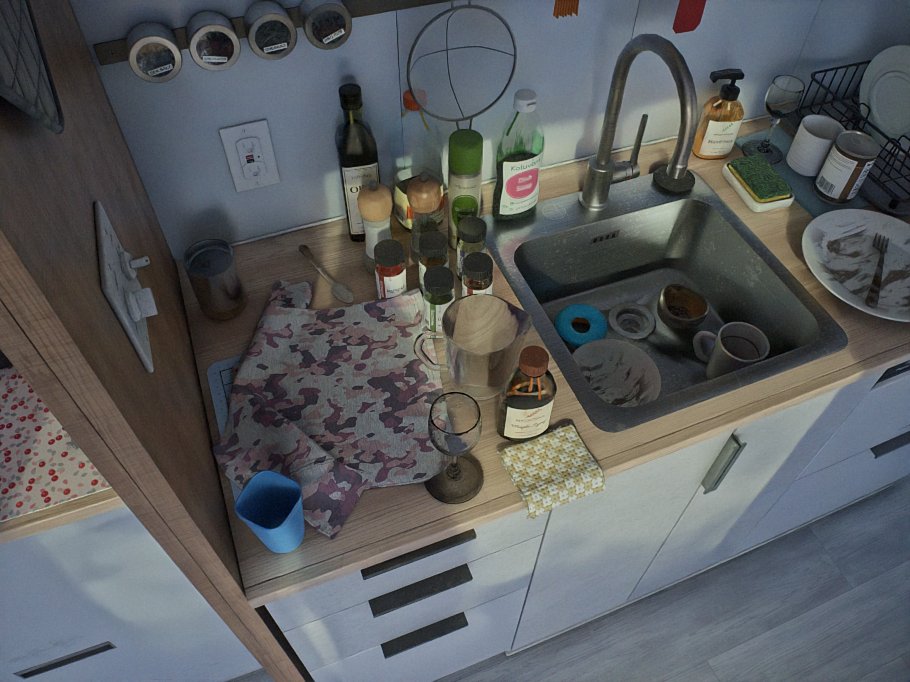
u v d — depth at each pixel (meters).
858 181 1.199
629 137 1.316
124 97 0.901
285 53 0.894
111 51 0.846
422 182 1.017
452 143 0.994
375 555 0.828
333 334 1.030
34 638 1.085
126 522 0.939
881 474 1.702
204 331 1.034
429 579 0.994
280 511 0.842
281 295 1.078
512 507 0.873
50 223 0.454
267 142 1.028
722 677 1.604
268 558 0.822
